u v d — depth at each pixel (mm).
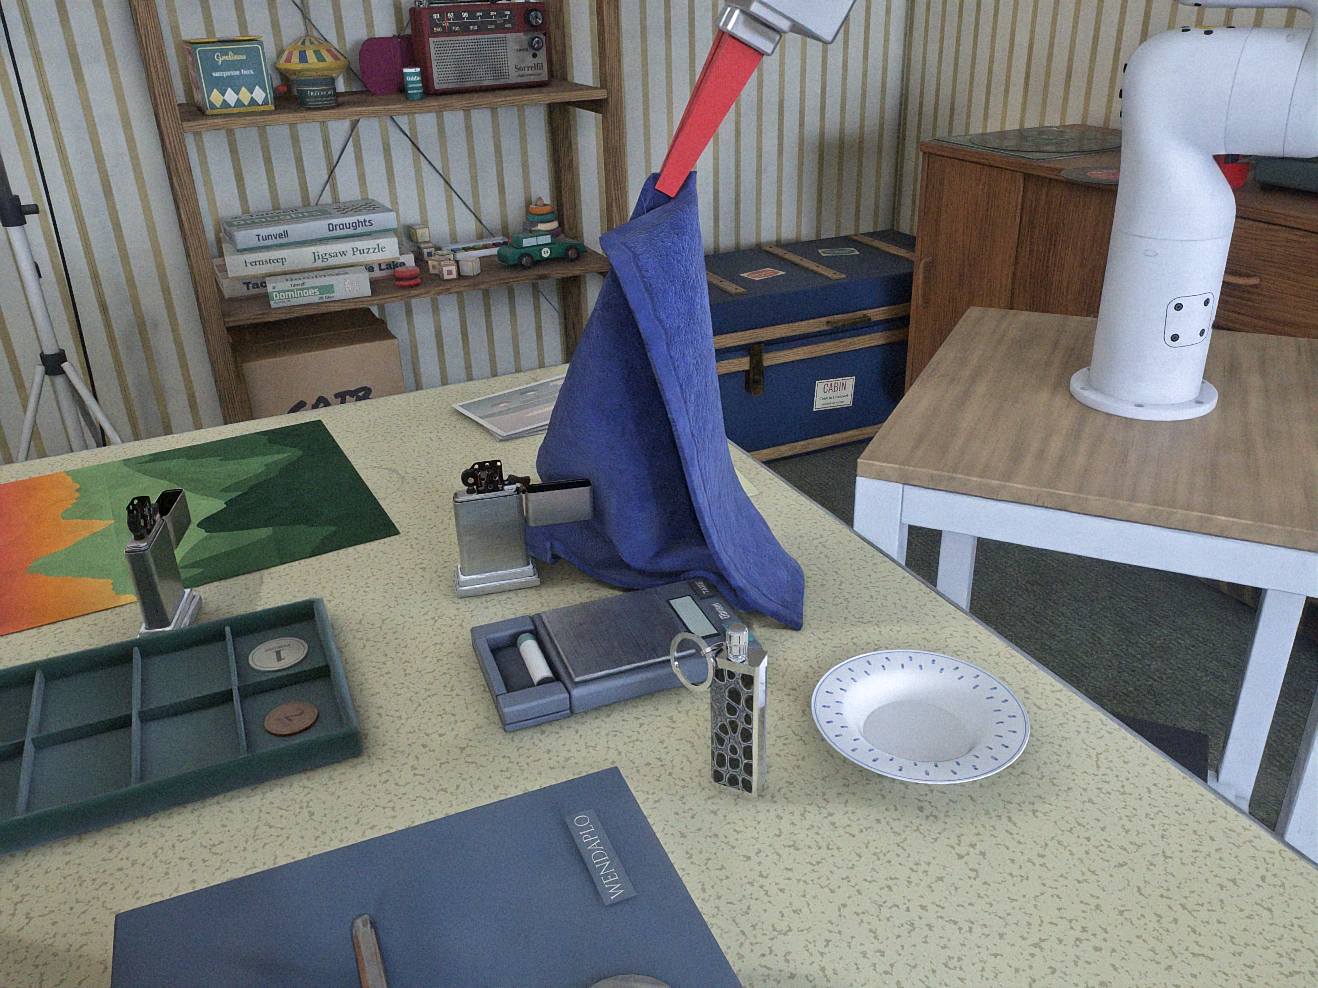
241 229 2157
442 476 797
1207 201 874
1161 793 477
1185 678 1777
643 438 613
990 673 527
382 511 746
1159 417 939
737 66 516
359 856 337
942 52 2782
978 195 2139
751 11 480
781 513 729
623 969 296
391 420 900
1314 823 845
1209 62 830
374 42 2191
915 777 462
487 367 2743
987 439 915
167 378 2418
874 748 482
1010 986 390
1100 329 968
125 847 465
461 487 780
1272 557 777
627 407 605
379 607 635
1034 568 2109
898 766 469
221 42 1990
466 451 838
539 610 627
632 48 2584
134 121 2197
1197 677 1779
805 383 2530
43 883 448
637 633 568
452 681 567
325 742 503
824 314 2475
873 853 450
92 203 2222
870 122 2950
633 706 543
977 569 2111
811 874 440
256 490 783
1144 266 908
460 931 310
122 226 2262
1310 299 1558
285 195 2376
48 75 2104
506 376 990
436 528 723
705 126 534
